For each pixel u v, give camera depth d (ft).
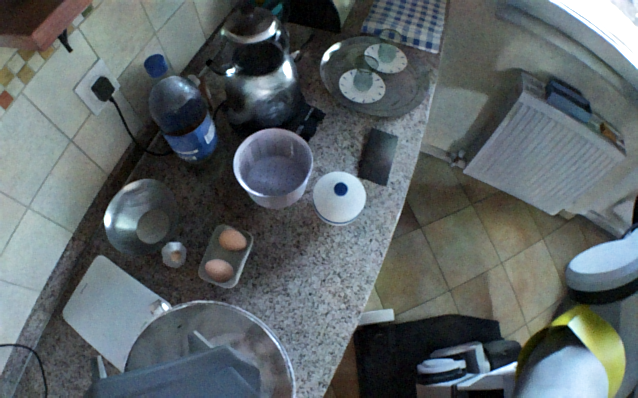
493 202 4.643
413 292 4.447
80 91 1.787
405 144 2.184
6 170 1.565
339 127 2.334
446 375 2.228
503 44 2.763
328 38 2.703
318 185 1.974
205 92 2.392
